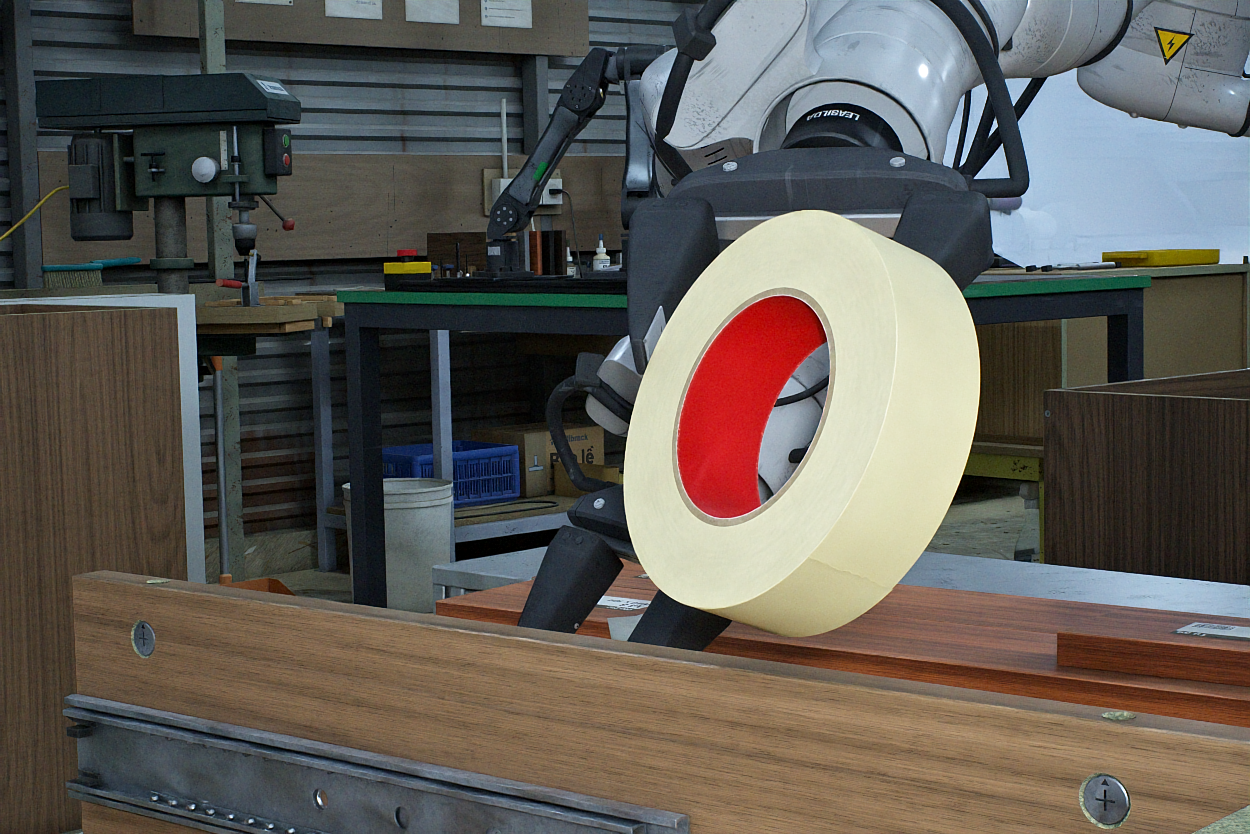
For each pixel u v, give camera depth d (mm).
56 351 3731
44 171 6042
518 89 7257
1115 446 3378
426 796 833
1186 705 1058
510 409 7286
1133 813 643
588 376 1076
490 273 4015
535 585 1076
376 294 4239
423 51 6980
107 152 5193
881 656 1164
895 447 655
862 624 1252
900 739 694
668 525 726
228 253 6074
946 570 1817
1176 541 3308
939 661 1143
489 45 7039
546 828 794
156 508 3874
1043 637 1201
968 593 1348
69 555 3765
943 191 809
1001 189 835
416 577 5838
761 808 733
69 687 3777
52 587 3747
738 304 733
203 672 921
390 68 6926
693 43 867
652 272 800
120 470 3823
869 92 895
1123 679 1088
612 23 7538
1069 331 4517
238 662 905
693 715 749
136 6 6193
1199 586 1713
